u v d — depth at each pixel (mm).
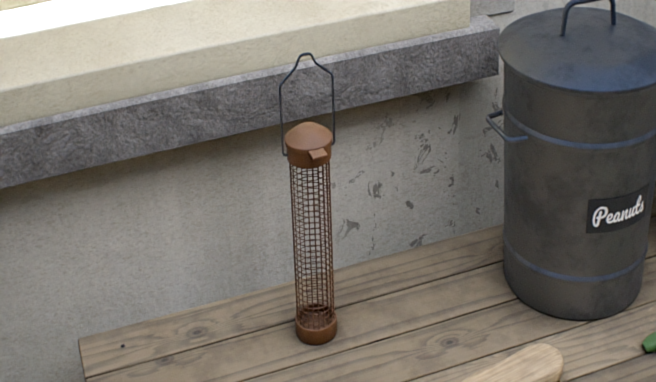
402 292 1633
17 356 1609
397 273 1675
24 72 1449
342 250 1757
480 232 1761
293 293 1642
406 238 1795
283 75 1550
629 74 1405
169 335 1568
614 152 1438
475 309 1591
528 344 1518
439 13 1620
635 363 1471
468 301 1608
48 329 1612
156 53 1487
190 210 1629
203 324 1587
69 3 1593
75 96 1458
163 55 1485
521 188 1527
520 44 1486
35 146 1451
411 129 1721
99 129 1477
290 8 1587
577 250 1505
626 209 1485
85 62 1469
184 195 1616
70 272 1592
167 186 1600
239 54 1525
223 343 1548
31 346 1612
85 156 1483
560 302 1549
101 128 1477
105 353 1537
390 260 1705
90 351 1542
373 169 1722
